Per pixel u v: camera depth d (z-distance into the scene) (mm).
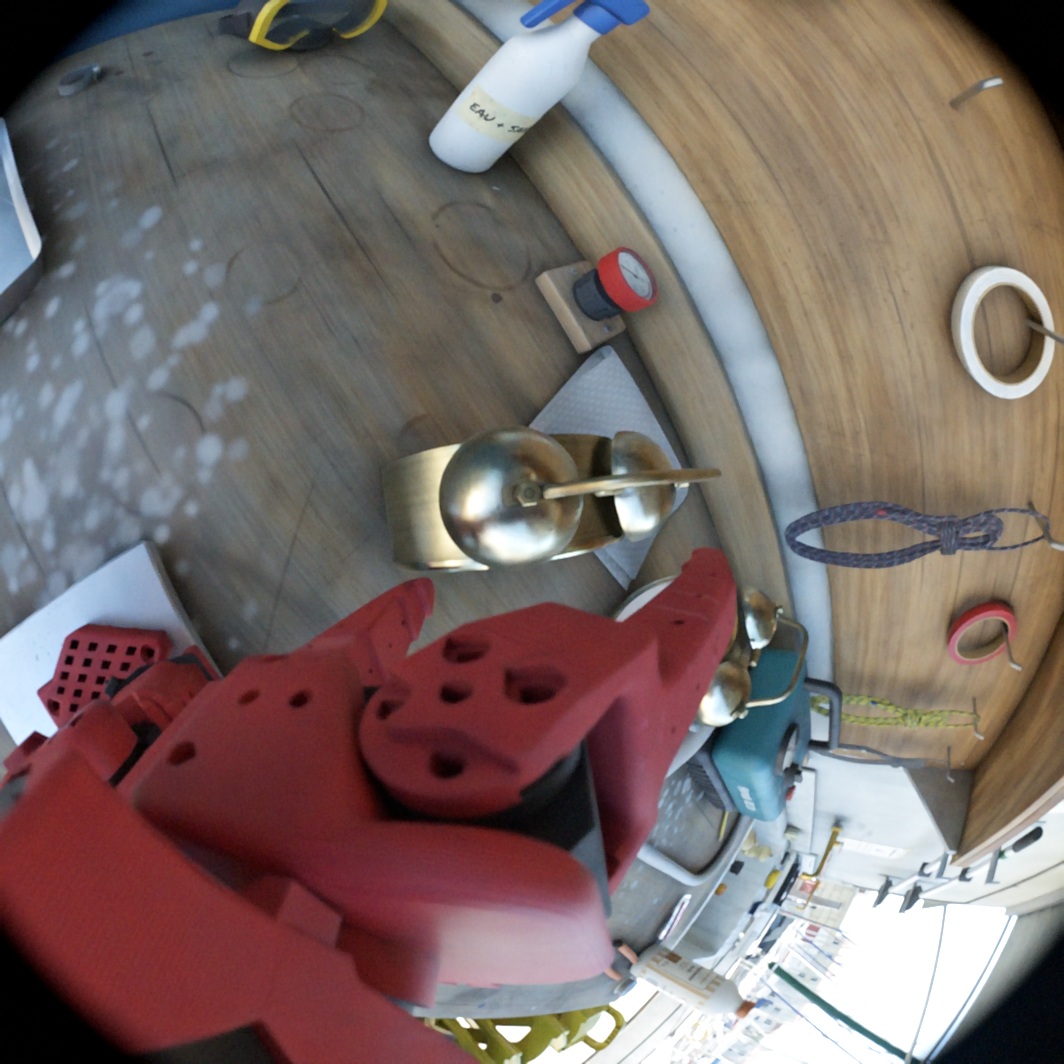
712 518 462
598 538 156
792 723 351
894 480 273
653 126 208
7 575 74
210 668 119
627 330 375
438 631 243
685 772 433
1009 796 151
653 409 398
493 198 280
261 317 176
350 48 168
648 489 153
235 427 171
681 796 431
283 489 189
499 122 202
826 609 437
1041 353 95
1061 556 138
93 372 111
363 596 215
